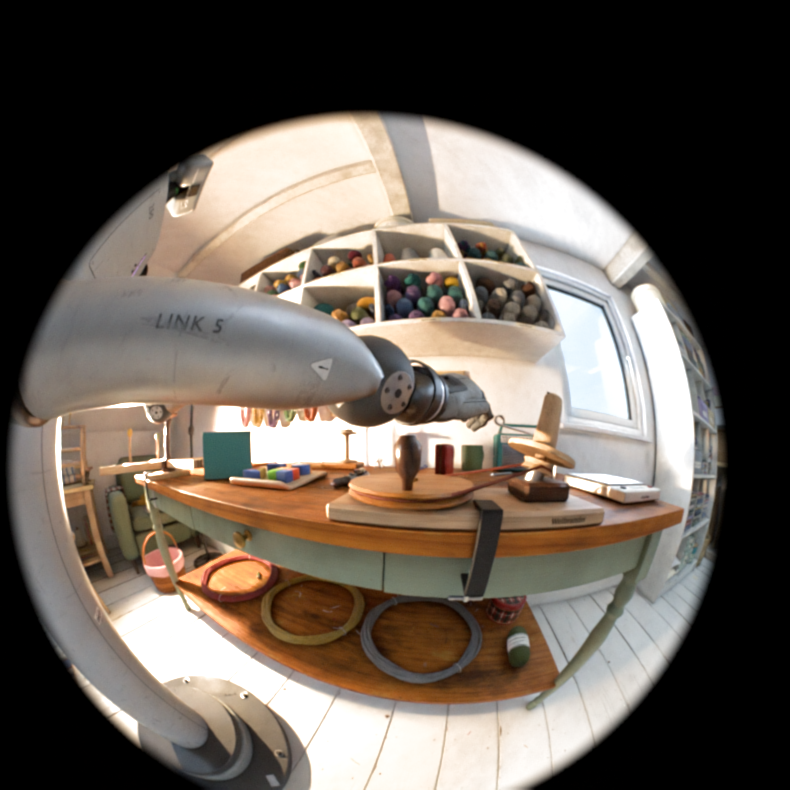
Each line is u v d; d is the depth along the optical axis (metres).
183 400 0.064
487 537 0.156
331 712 0.318
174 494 0.334
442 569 0.225
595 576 0.149
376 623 0.590
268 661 0.498
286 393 0.089
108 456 0.815
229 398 0.077
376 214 0.523
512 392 0.672
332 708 0.335
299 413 0.966
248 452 0.514
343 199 0.399
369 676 0.366
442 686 0.304
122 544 0.598
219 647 0.486
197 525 0.386
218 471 0.467
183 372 0.052
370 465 0.887
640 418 0.398
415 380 0.151
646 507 0.104
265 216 0.417
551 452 0.153
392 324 0.534
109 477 0.829
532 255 0.449
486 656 0.368
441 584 0.227
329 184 0.277
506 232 0.314
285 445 1.009
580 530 0.128
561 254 0.346
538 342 0.457
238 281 0.936
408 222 0.467
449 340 0.600
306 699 0.359
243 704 0.251
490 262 0.385
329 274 0.619
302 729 0.233
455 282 0.482
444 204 0.375
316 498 0.310
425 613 0.624
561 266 0.389
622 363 0.421
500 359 0.667
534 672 0.237
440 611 0.623
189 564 1.028
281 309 0.067
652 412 0.319
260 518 0.240
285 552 0.295
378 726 0.267
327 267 0.590
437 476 0.277
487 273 0.446
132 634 0.272
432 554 0.180
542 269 0.470
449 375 0.220
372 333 0.594
